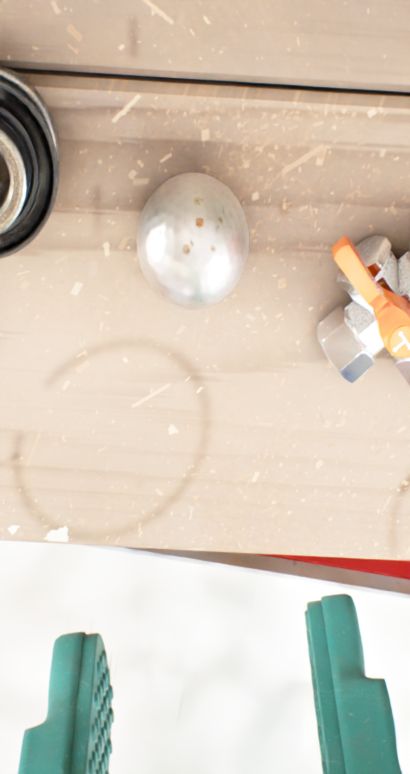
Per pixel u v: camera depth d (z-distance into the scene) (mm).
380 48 442
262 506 515
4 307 479
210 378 492
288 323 483
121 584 662
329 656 246
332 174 459
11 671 684
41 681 686
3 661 681
